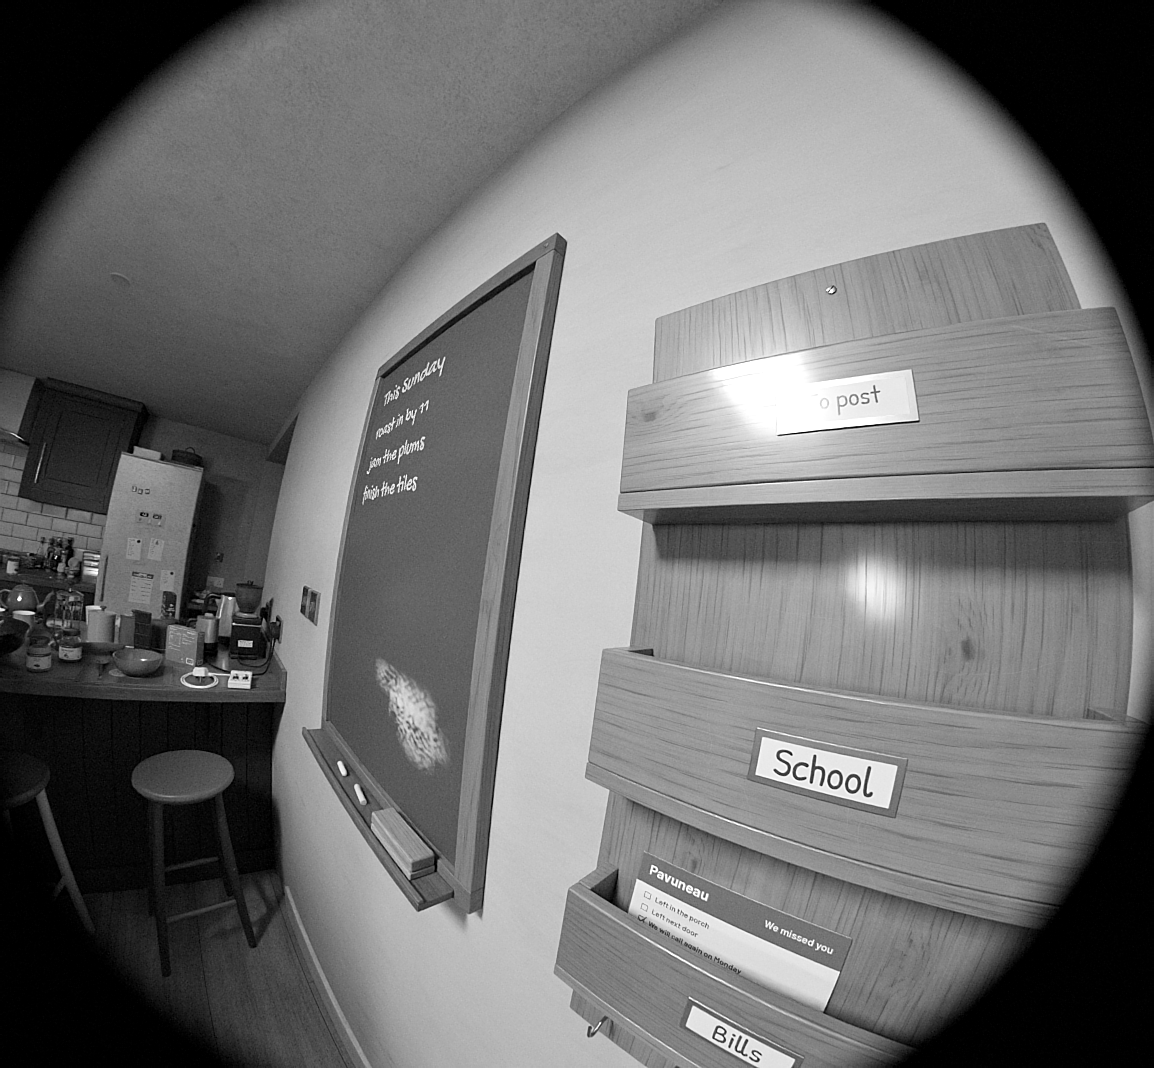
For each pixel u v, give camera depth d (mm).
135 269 904
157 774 796
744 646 232
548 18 392
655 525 293
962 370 130
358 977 583
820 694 159
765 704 175
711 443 220
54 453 1709
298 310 1260
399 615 567
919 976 113
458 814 402
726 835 172
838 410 170
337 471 1012
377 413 816
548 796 332
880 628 179
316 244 937
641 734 219
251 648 1362
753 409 204
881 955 130
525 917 321
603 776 230
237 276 1036
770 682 177
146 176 582
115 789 848
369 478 767
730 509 215
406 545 585
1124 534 98
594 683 322
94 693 715
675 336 305
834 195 228
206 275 1007
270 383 1896
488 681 384
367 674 626
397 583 587
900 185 191
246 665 1277
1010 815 92
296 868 956
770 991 136
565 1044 252
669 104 372
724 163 304
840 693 153
